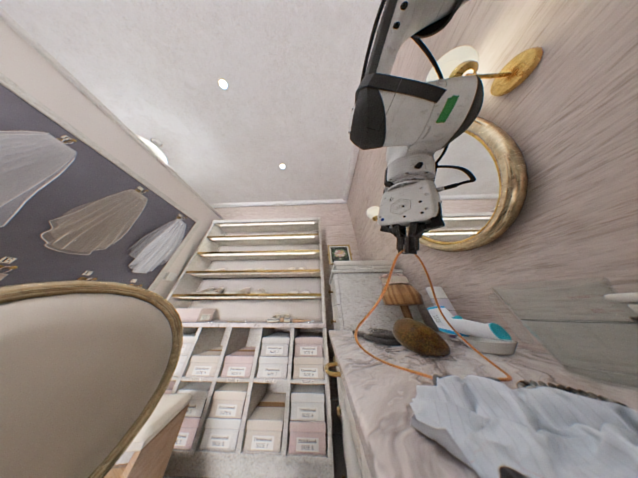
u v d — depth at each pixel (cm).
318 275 156.9
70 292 23.6
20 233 68.7
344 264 92.8
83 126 90.2
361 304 75.7
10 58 69.1
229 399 85.1
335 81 121.5
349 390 16.9
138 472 49.3
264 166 193.0
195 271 147.4
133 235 110.5
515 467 7.2
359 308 74.6
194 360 97.4
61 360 20.5
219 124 149.6
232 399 85.0
